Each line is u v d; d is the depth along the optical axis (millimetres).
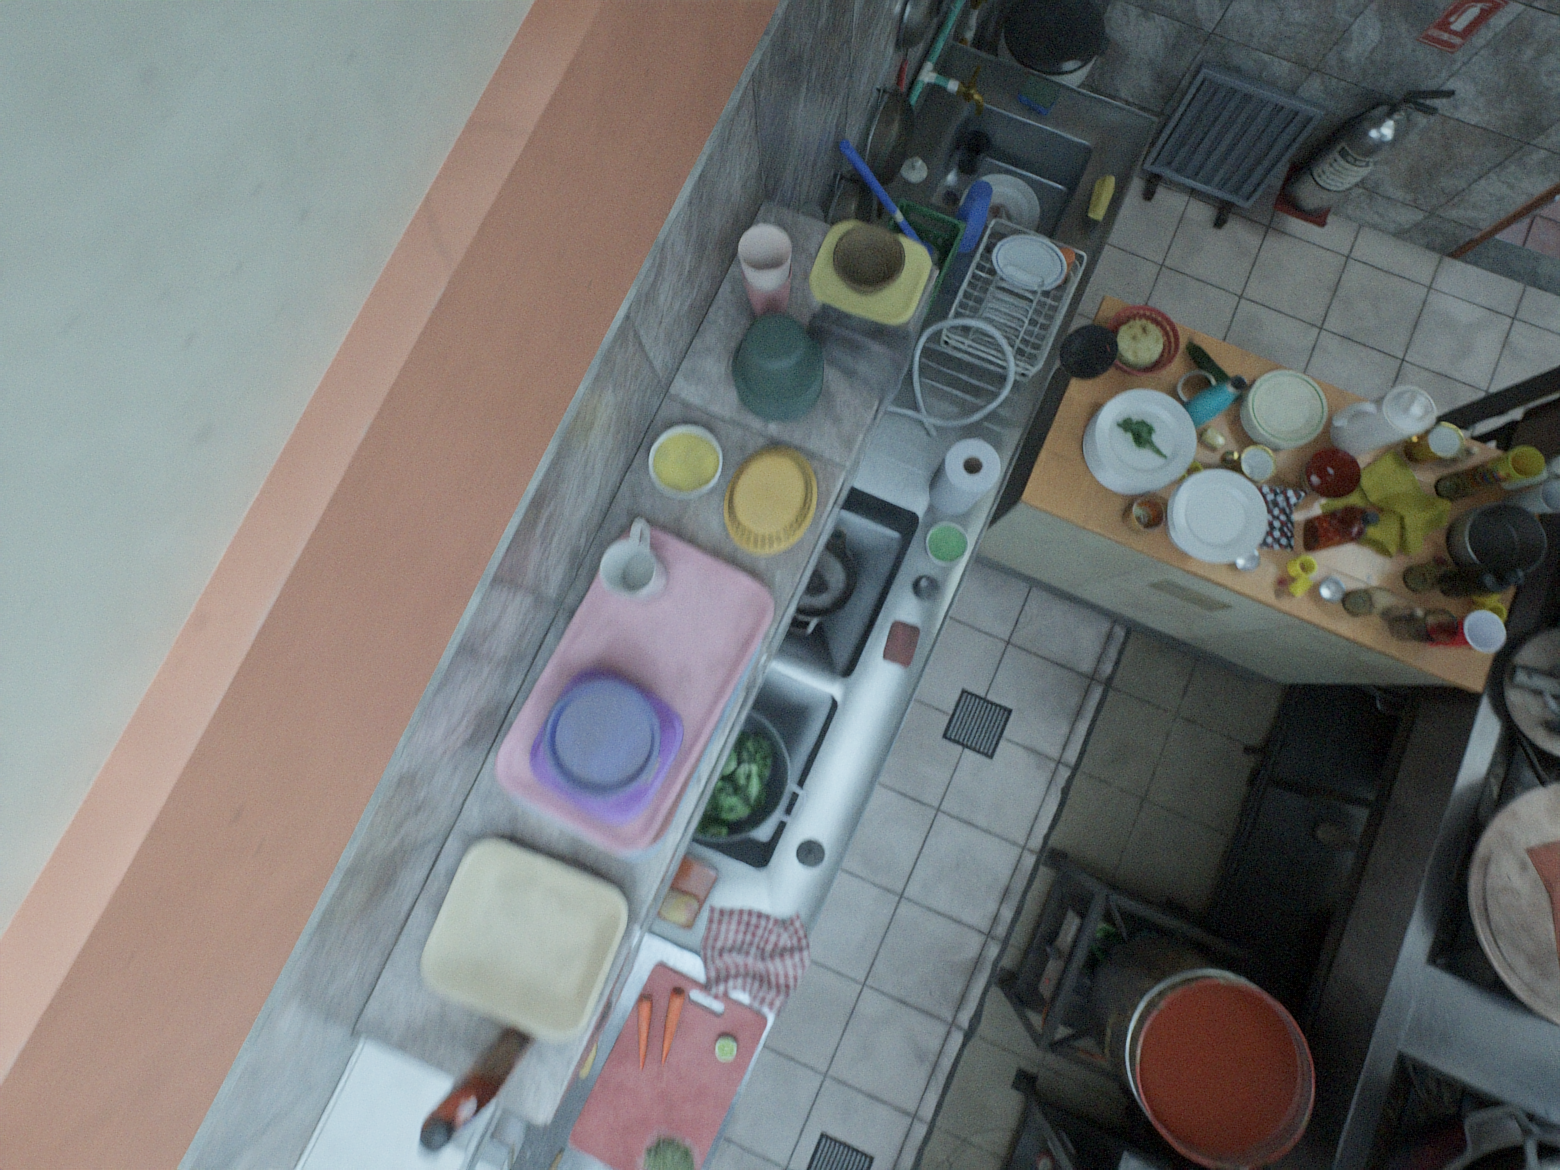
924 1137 2530
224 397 496
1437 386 2877
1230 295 2936
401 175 558
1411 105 2352
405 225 582
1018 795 2683
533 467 849
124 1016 585
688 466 1088
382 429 578
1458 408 2375
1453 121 2474
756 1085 2558
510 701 1068
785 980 1755
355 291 563
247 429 524
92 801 526
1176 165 2921
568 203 688
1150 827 2663
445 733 904
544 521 920
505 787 1026
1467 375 2882
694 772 1040
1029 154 2170
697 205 949
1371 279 2940
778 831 2015
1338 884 2516
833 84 1273
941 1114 2540
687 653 1053
